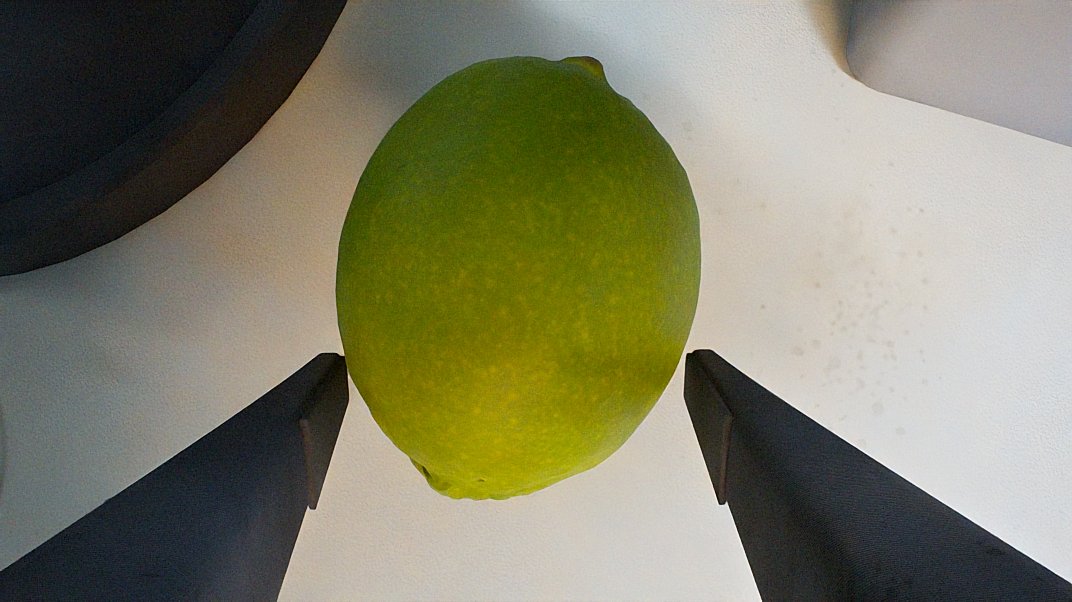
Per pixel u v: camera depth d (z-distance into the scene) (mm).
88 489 180
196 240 189
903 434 179
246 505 101
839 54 193
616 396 133
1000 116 181
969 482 177
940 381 180
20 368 185
